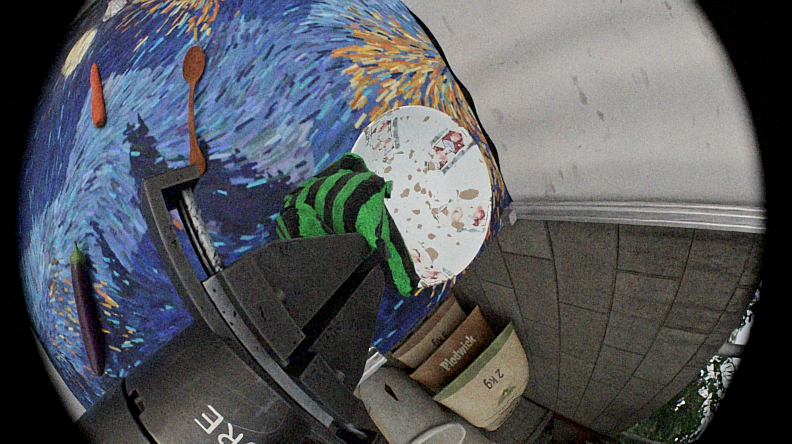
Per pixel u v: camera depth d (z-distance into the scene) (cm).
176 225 19.7
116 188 14.0
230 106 22.1
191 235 5.9
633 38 10.2
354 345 9.4
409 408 72.5
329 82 28.3
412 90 35.0
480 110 41.8
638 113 16.6
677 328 19.0
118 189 14.2
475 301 113.0
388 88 32.9
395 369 103.2
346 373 8.3
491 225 45.7
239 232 24.1
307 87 26.9
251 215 24.7
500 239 68.7
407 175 32.6
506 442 119.7
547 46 22.8
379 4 30.9
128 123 13.9
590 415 71.8
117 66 9.6
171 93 17.2
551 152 34.7
